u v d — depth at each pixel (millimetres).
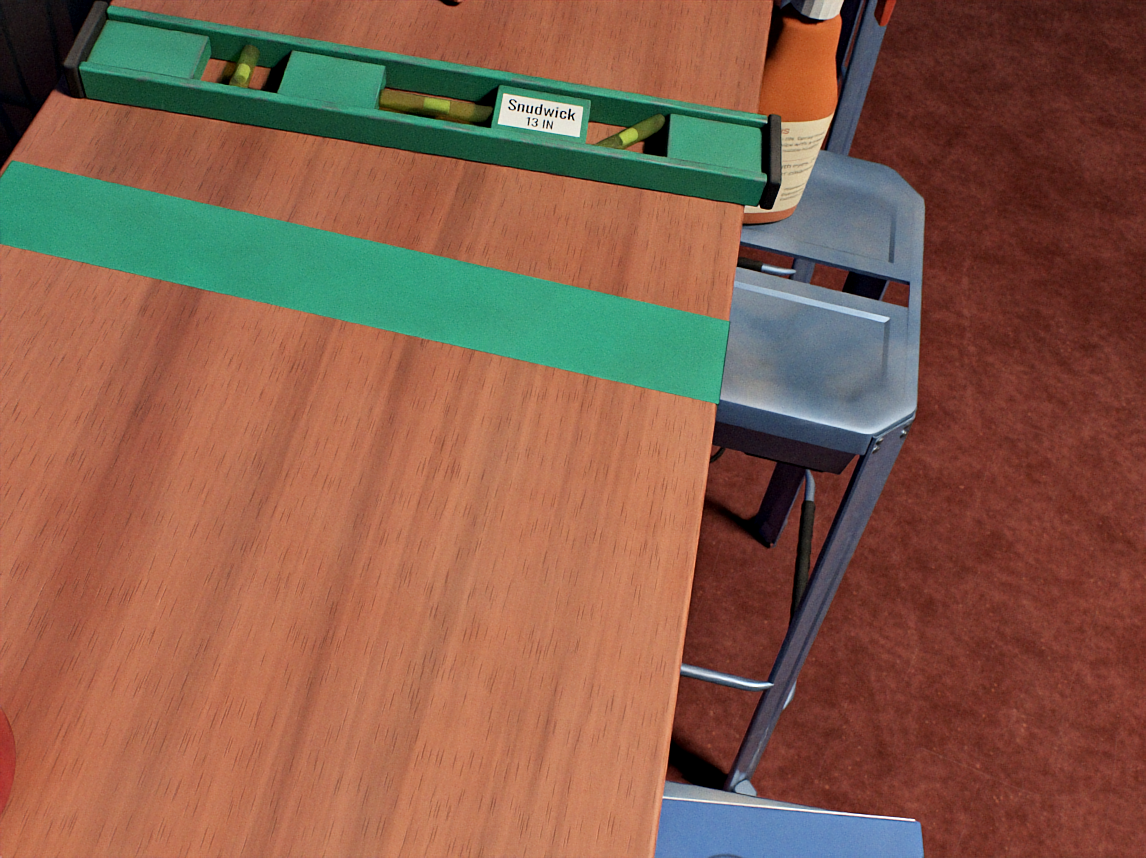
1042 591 1754
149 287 511
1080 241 2182
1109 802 1587
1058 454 1900
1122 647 1721
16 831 384
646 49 644
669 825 710
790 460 974
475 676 435
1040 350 2019
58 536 442
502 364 514
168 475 463
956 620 1707
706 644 1632
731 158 584
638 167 573
